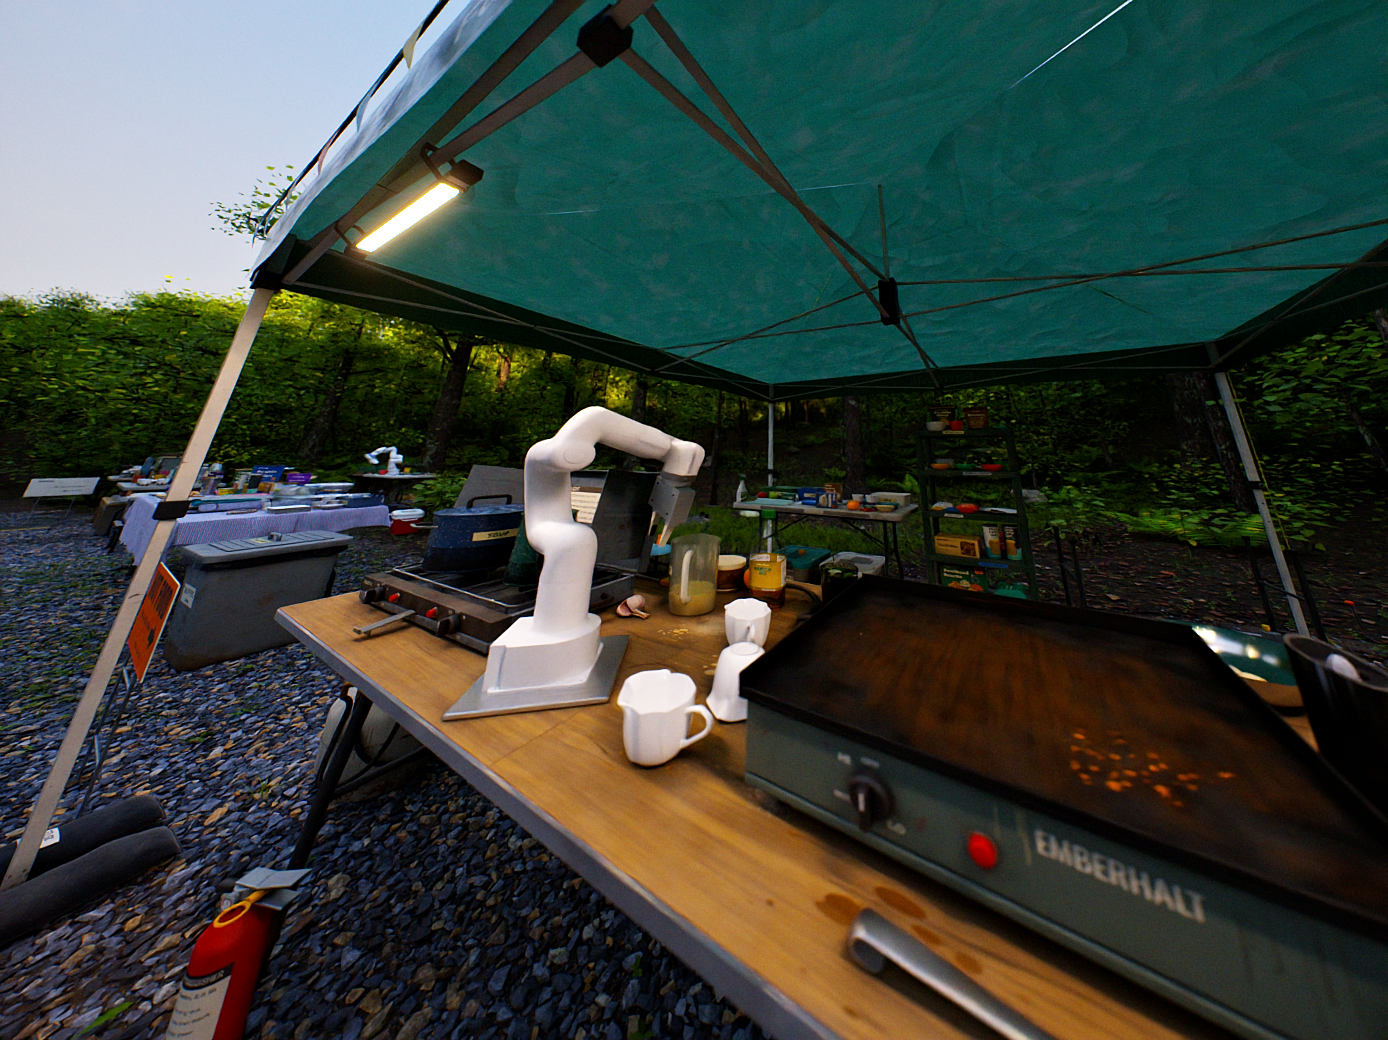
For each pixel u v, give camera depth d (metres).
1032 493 7.015
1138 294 2.074
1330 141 0.993
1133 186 1.344
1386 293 1.304
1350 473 6.651
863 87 0.958
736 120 0.765
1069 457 9.313
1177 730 0.363
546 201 1.334
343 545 2.053
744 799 0.396
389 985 0.677
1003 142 1.384
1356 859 0.247
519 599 0.869
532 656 0.575
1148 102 1.058
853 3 0.701
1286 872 0.239
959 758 0.328
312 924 0.765
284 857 0.891
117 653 0.911
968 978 0.250
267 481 3.412
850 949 0.276
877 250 2.270
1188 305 2.014
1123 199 1.416
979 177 1.609
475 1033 0.618
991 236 2.055
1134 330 2.370
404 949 0.731
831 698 0.409
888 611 0.638
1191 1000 0.235
